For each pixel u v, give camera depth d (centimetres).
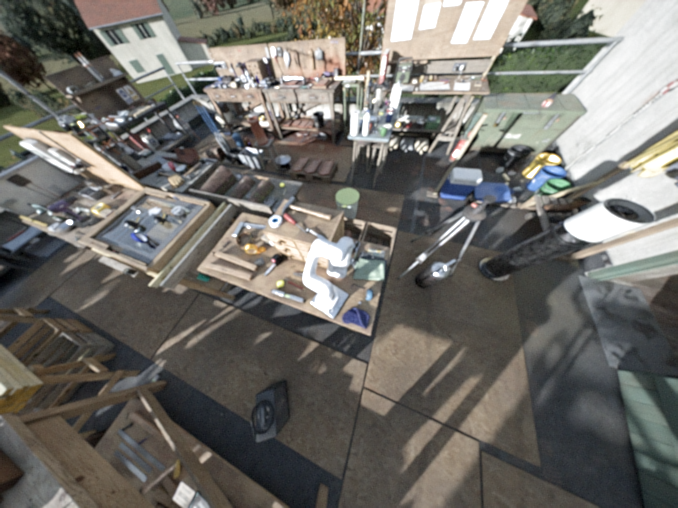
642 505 101.7
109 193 180.8
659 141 136.7
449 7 200.0
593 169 190.7
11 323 188.6
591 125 206.1
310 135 368.7
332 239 85.2
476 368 141.1
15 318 174.3
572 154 218.5
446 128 272.2
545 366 138.0
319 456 124.9
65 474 74.3
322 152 328.5
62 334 167.2
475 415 127.3
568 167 212.4
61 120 158.0
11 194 163.3
